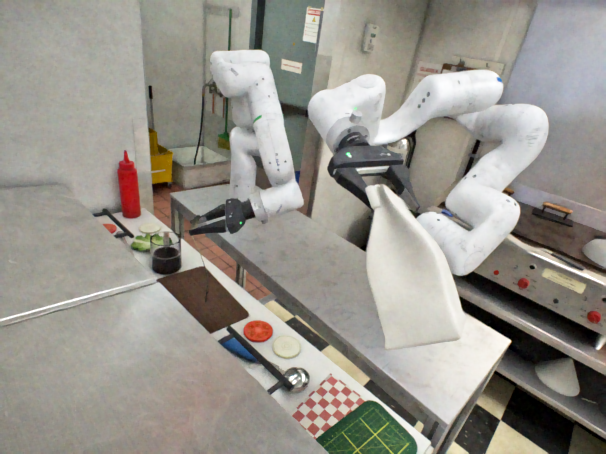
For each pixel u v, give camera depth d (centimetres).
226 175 397.4
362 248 298.8
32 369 51.1
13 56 90.2
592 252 151.9
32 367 51.4
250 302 94.5
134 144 122.4
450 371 81.0
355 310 94.8
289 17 301.5
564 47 180.1
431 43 223.6
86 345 57.1
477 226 72.1
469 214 75.7
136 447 44.7
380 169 59.3
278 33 314.2
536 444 170.6
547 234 169.6
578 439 176.8
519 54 193.6
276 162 85.2
